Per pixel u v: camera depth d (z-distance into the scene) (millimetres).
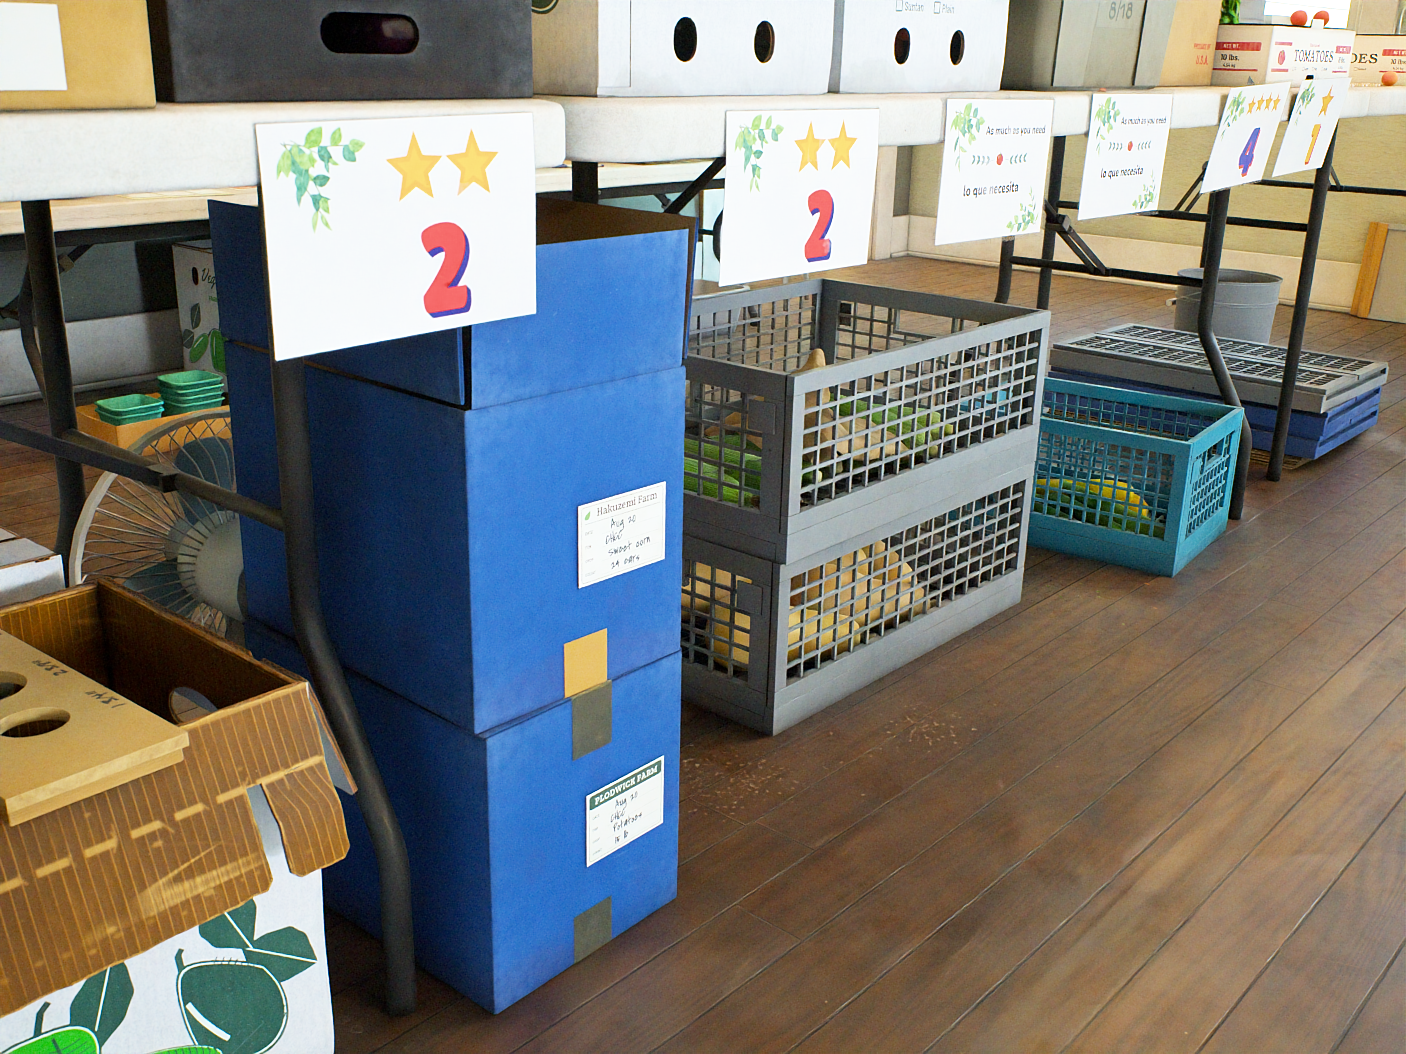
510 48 1015
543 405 1062
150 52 765
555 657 1137
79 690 951
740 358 3697
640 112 1048
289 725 971
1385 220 4458
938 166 5475
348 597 1173
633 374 1126
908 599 1934
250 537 1268
